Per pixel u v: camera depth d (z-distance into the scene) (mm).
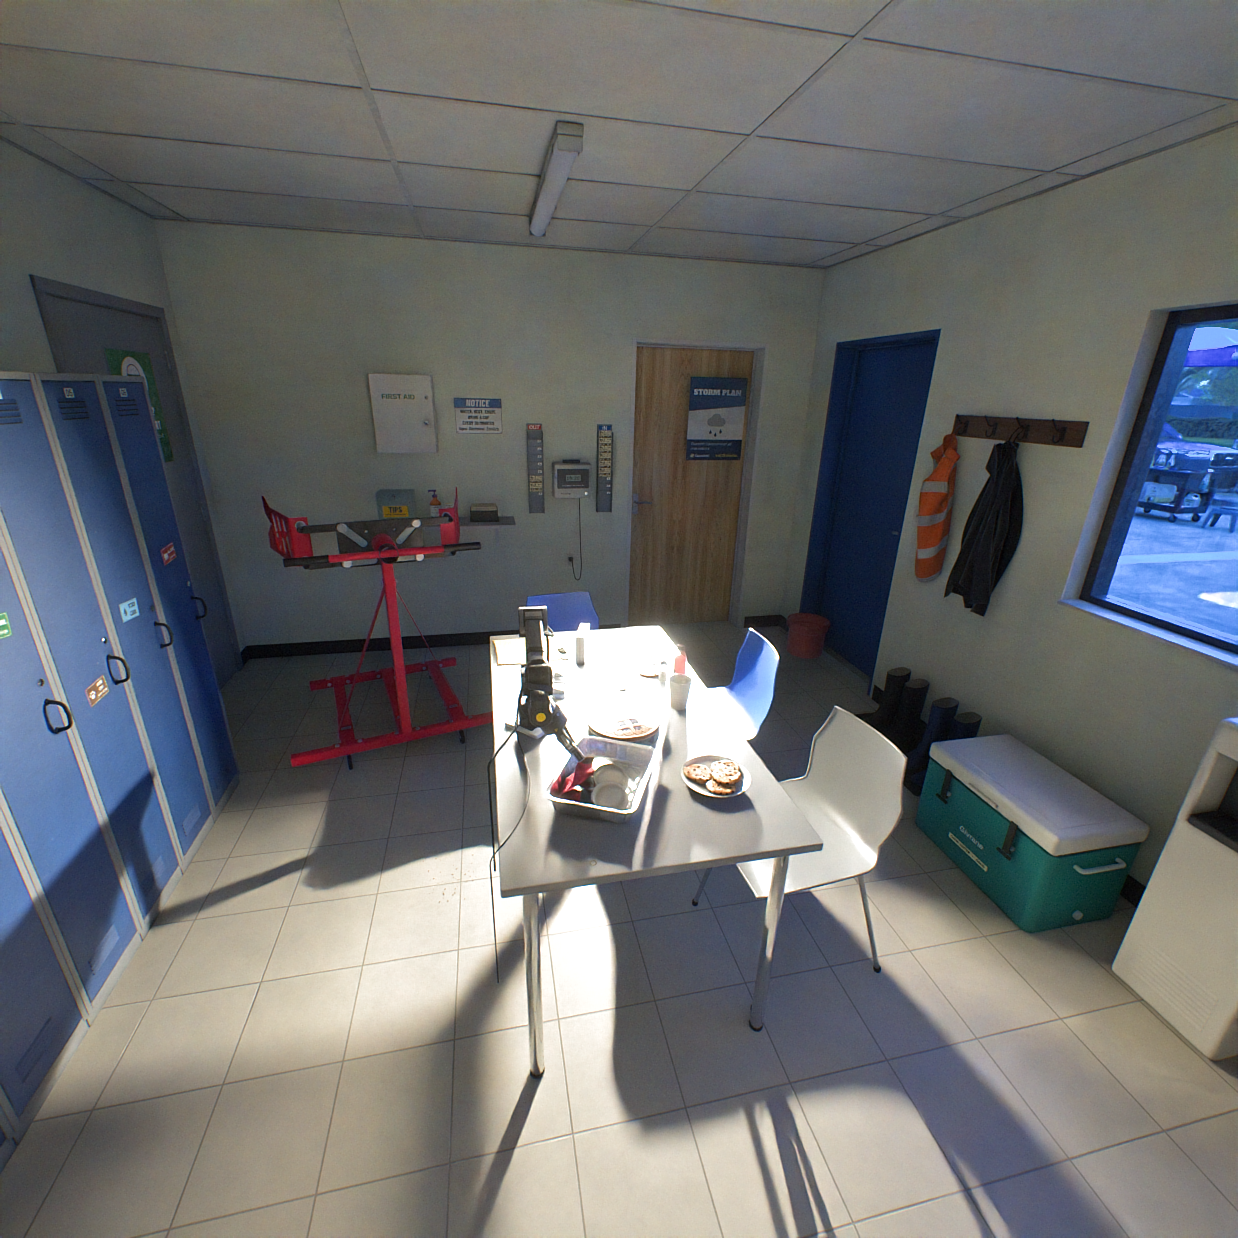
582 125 1927
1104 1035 1793
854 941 2083
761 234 3215
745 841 1485
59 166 2446
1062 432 2414
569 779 1657
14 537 1555
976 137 1971
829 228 3070
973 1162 1486
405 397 3612
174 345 3338
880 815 1830
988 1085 1654
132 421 2109
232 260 3323
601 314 3820
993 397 2757
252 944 2017
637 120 1908
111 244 2807
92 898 1770
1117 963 1956
